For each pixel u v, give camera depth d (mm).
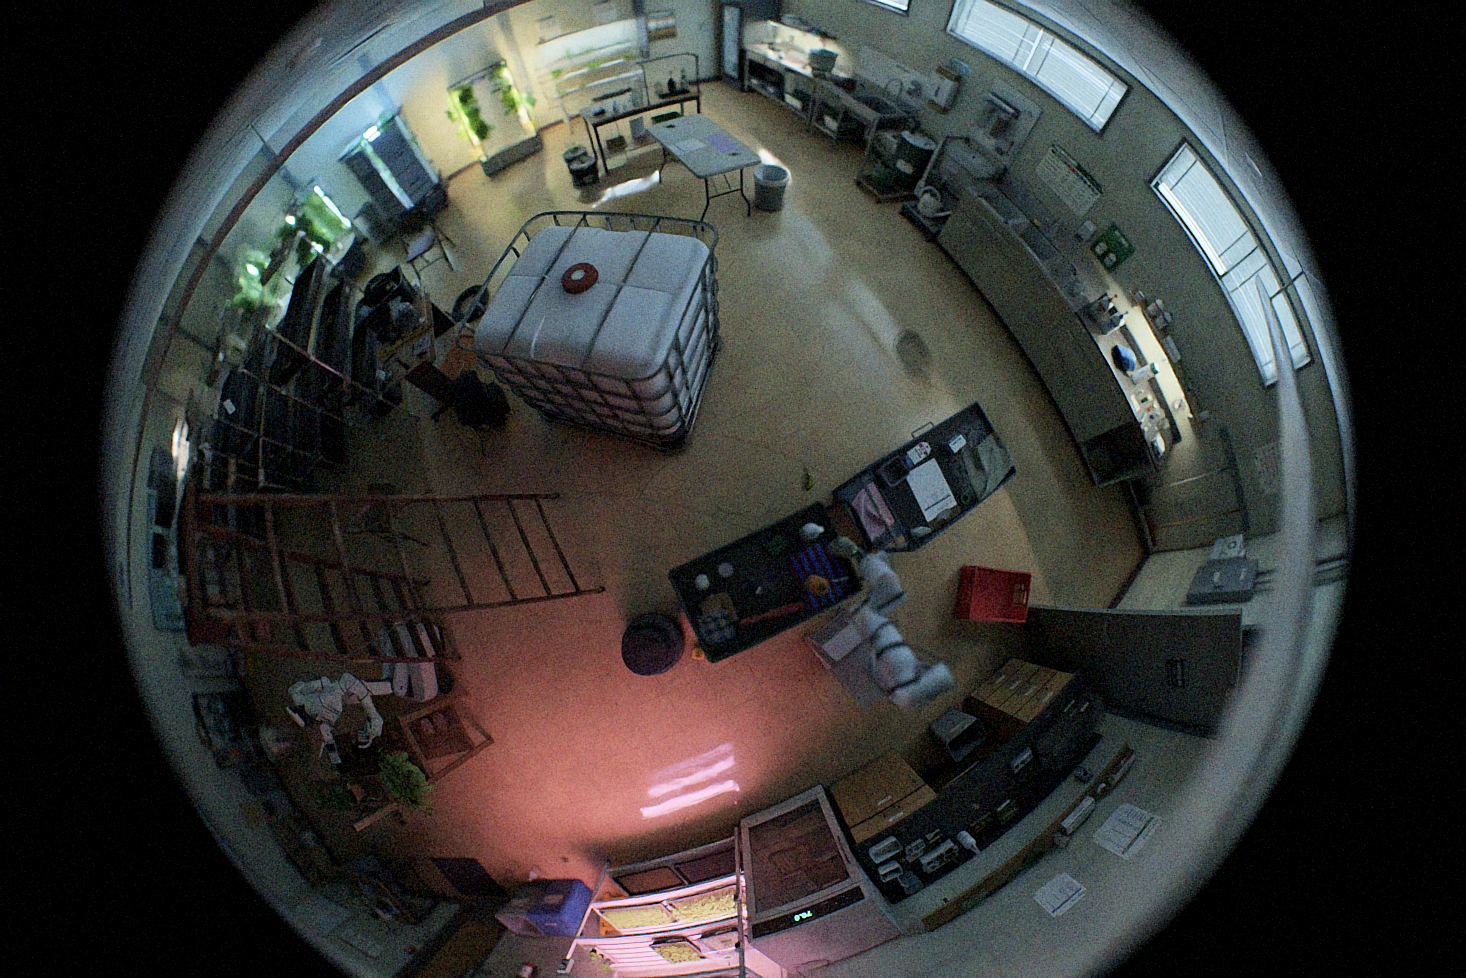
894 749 2270
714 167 2495
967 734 2107
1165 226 1088
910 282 3109
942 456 1900
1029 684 1853
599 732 2310
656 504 2667
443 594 2499
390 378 2052
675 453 2708
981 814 1356
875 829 1465
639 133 3285
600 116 2701
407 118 2075
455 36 1520
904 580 2552
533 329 1686
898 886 1254
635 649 2116
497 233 3295
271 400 1814
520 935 1271
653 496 2679
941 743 2088
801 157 3535
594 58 2985
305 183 1793
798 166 3485
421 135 2667
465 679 2355
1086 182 1568
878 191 3248
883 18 1769
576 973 884
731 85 4015
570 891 1737
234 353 2506
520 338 1683
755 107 3865
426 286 3169
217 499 405
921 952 660
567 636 2463
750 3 2355
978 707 2137
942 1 1101
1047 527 2621
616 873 1857
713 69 3888
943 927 774
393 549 2563
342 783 994
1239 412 1030
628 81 3308
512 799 2125
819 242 3191
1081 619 1749
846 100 2766
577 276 1701
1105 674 1545
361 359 2323
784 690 2395
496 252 3223
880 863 1317
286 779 1642
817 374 2880
